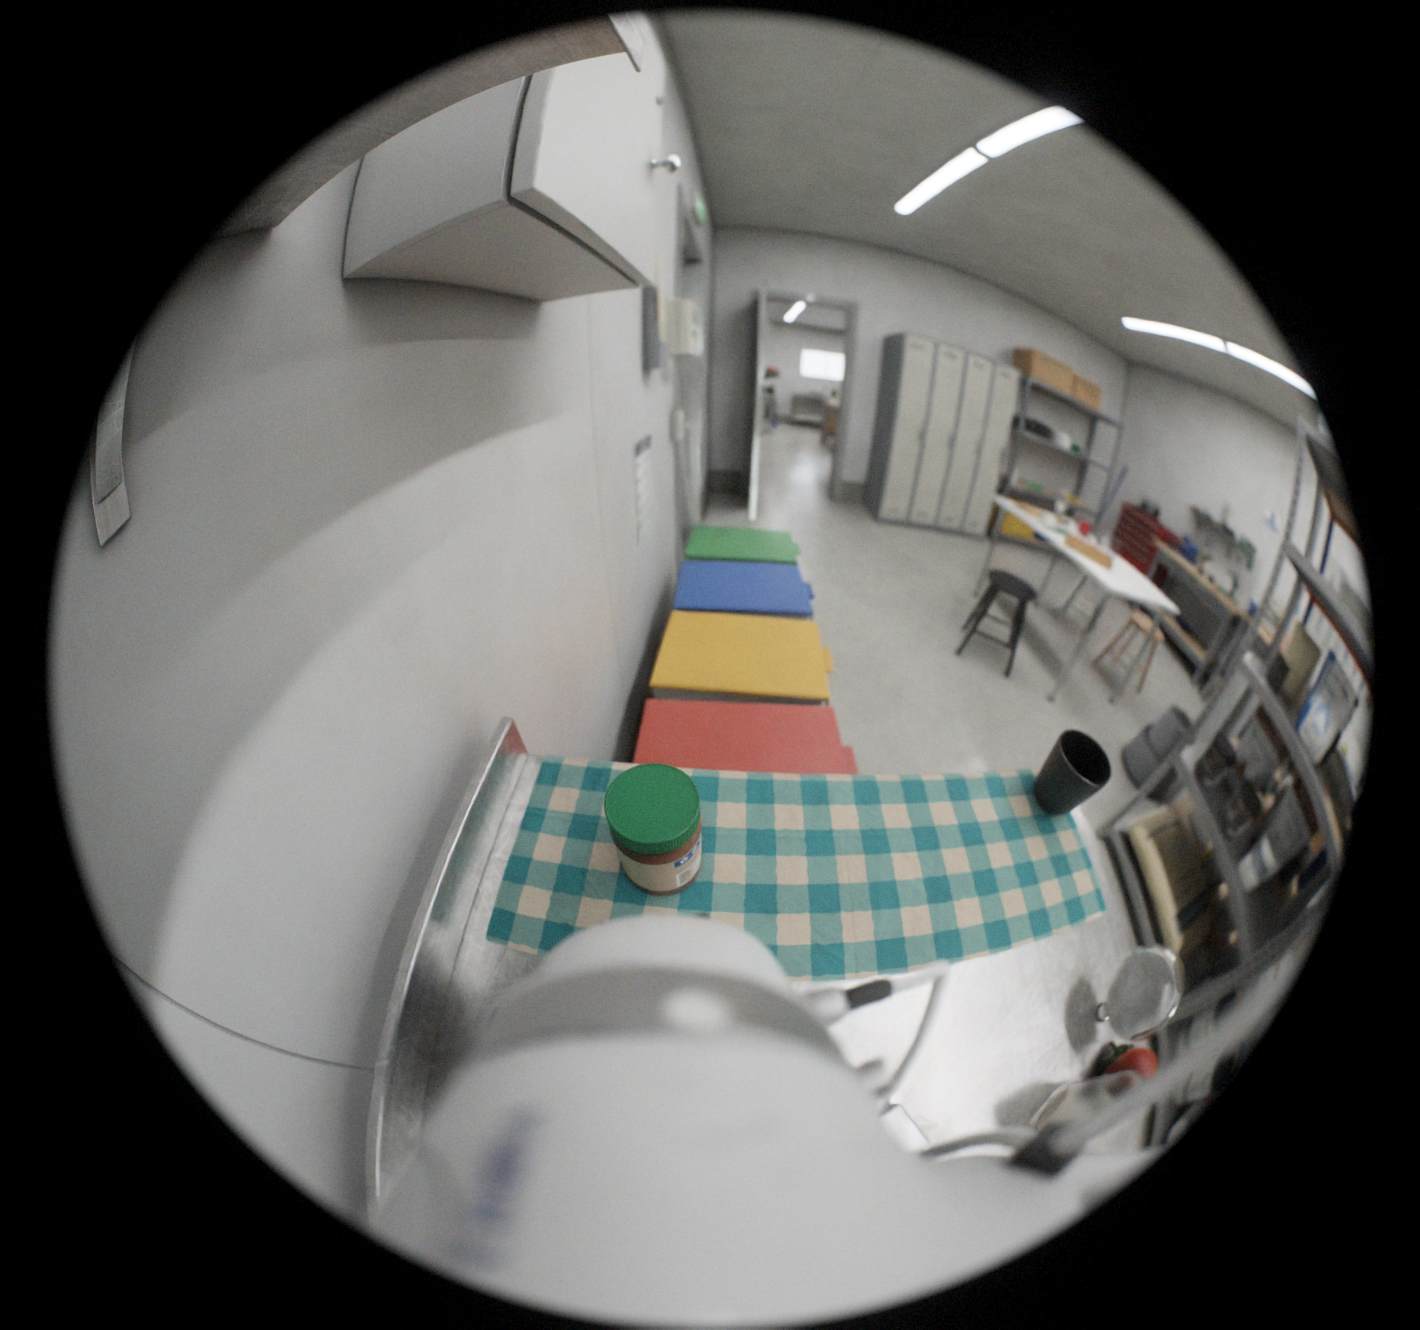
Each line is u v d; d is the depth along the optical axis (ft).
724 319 9.668
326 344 0.411
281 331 0.271
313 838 0.578
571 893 1.054
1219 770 1.887
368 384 0.597
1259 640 3.334
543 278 0.900
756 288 8.894
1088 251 2.409
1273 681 1.191
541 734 1.950
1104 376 7.851
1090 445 9.813
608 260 0.865
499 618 1.493
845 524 11.463
